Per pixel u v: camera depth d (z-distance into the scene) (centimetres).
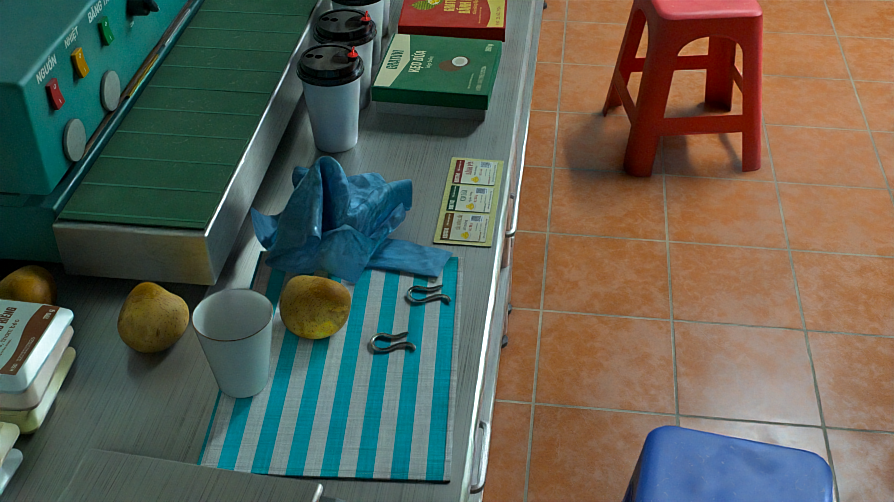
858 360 240.9
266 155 148.8
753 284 261.6
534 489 212.8
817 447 221.0
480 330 127.3
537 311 254.1
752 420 226.9
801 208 285.9
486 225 142.8
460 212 145.2
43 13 132.1
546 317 252.4
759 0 384.2
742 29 278.1
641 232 277.9
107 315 129.4
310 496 95.9
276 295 131.8
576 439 223.0
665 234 277.2
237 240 140.9
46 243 132.0
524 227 279.6
